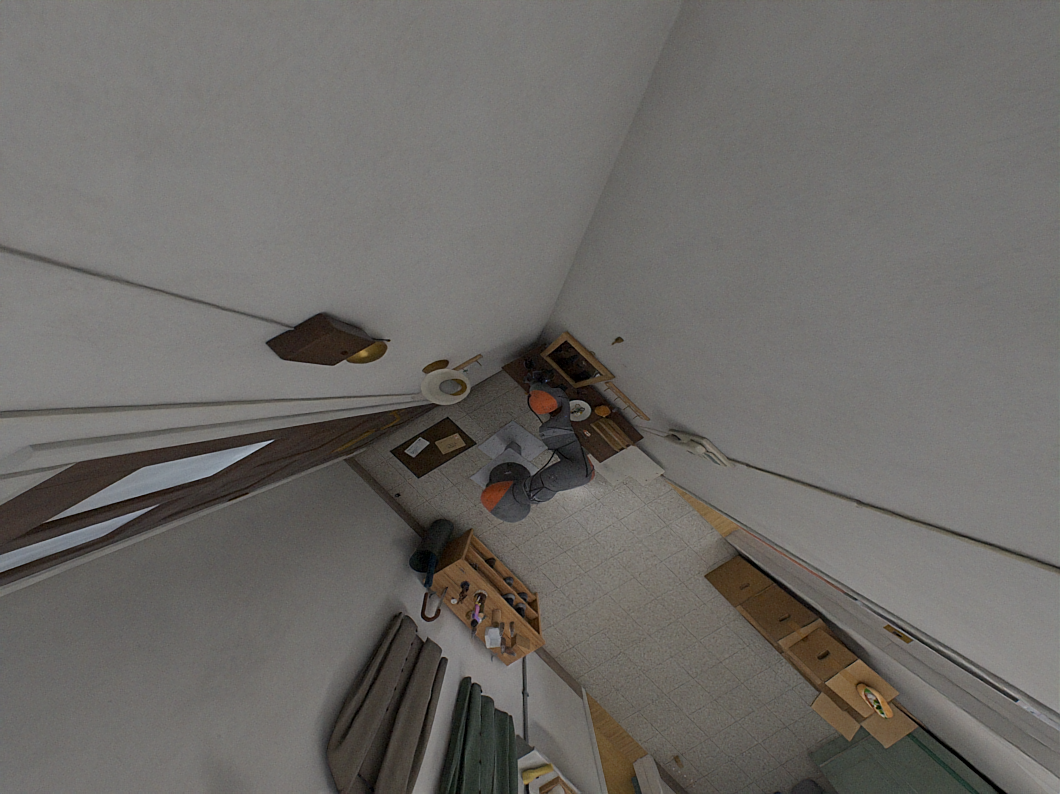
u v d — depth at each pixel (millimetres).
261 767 904
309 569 1479
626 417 1667
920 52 173
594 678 2377
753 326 434
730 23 221
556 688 2155
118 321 232
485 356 1325
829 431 487
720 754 2352
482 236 393
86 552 849
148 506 749
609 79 263
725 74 244
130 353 267
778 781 2343
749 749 2353
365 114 188
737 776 2345
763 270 354
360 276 337
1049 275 200
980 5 151
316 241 260
